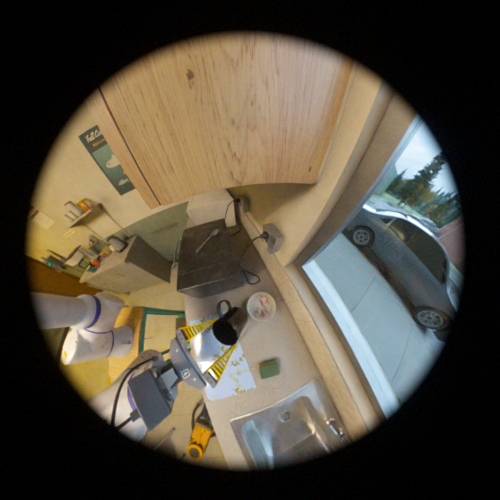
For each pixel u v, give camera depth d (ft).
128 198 2.030
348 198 0.466
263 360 1.041
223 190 2.690
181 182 0.296
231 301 1.666
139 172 0.197
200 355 1.067
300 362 0.956
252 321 1.443
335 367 0.545
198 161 0.263
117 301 0.892
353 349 0.526
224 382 0.826
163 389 0.165
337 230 0.656
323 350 0.747
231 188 2.980
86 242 1.820
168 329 3.224
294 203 0.815
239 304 1.632
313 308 1.007
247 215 2.321
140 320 1.204
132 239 2.926
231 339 0.674
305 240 0.900
